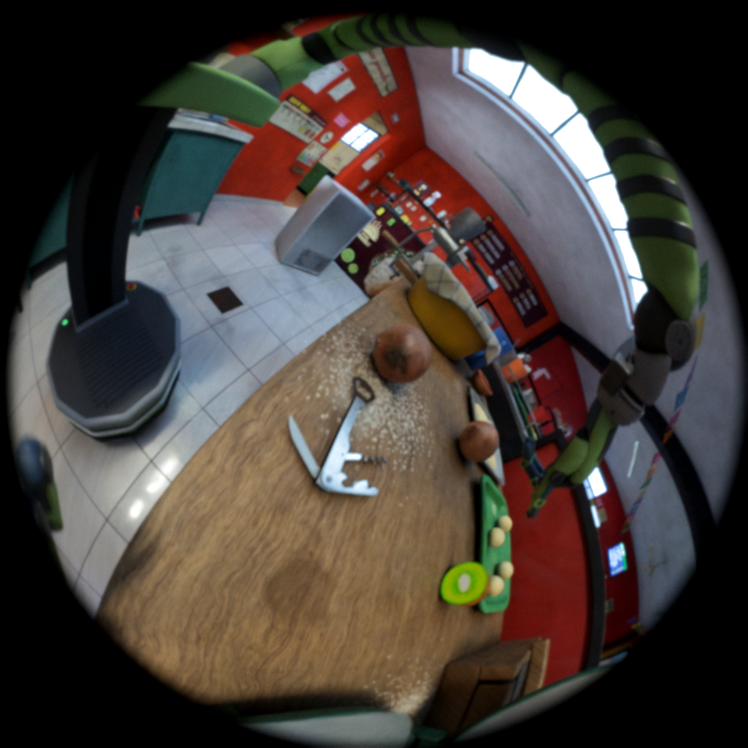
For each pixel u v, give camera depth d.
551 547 0.286
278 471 0.127
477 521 0.289
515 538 0.377
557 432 0.496
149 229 0.650
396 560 0.150
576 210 1.033
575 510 0.305
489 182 2.182
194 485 0.081
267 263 1.526
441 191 3.089
